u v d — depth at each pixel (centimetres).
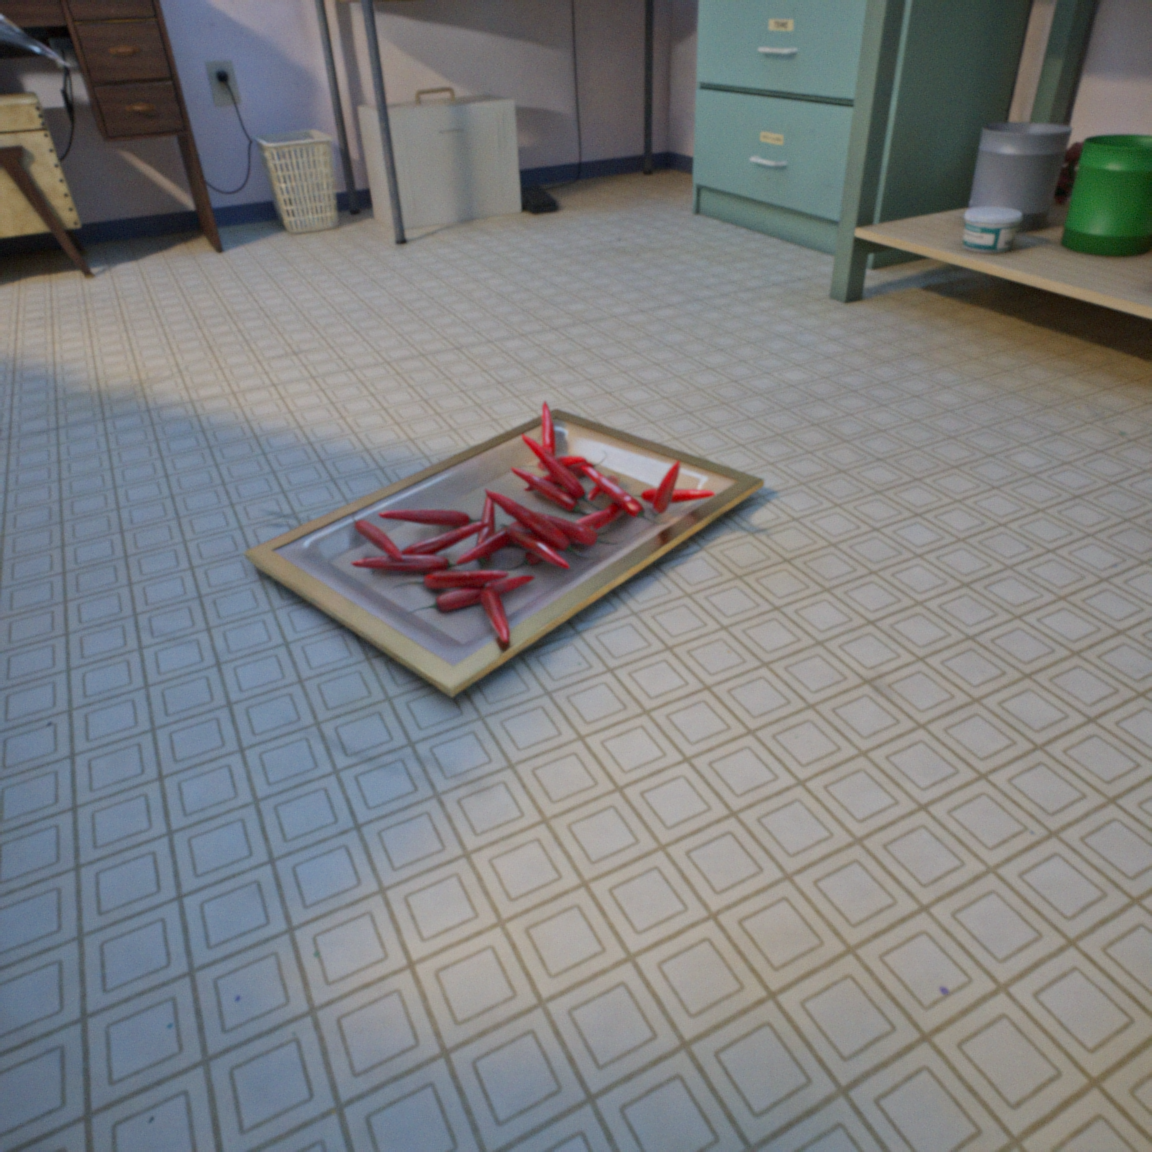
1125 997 64.2
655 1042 62.8
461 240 267.3
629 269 233.5
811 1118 58.2
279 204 281.5
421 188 278.7
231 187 290.5
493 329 196.1
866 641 99.7
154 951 70.3
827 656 97.7
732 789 82.2
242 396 168.2
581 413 155.8
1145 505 122.5
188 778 85.9
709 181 271.0
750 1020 63.9
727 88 254.4
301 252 261.7
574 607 102.2
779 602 106.5
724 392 161.5
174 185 282.8
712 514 118.8
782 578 110.8
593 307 207.0
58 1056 63.6
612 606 107.1
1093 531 117.3
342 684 96.8
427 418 156.4
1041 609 103.5
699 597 108.0
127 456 147.6
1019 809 79.0
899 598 106.3
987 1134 57.0
